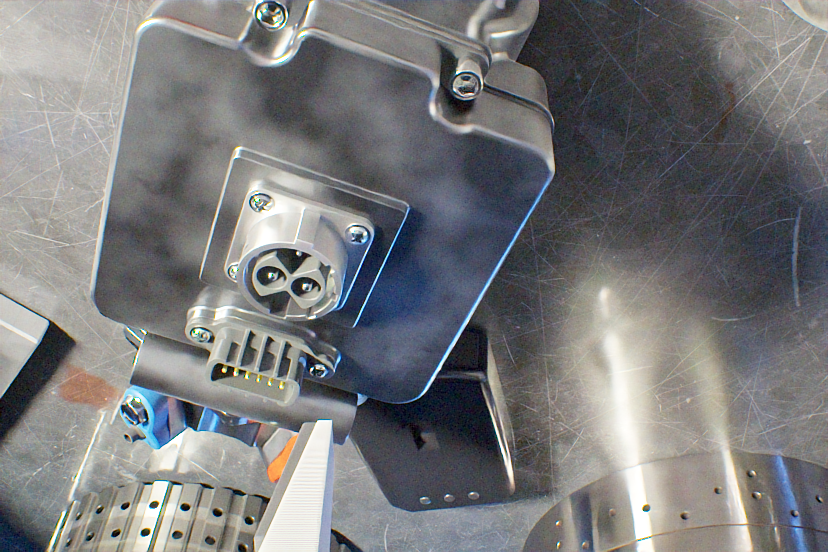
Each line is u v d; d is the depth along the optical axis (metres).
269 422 0.274
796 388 0.458
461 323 0.254
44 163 0.387
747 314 0.425
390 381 0.272
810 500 0.476
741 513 0.464
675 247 0.400
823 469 0.500
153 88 0.207
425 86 0.204
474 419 0.438
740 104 0.349
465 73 0.211
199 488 0.537
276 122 0.212
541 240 0.401
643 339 0.440
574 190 0.382
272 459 0.330
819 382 0.454
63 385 0.491
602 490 0.511
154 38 0.199
